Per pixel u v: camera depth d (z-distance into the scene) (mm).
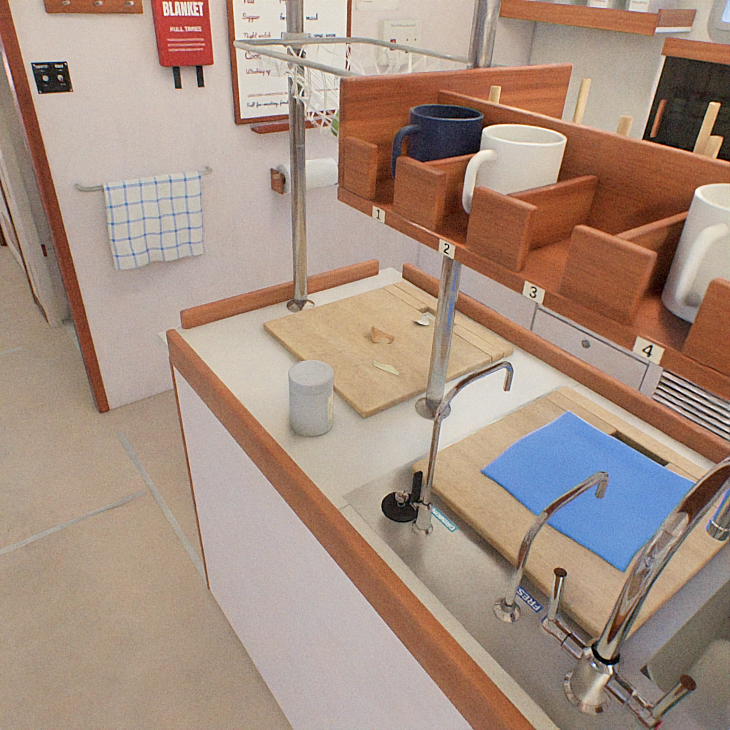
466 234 609
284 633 1273
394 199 641
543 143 616
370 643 904
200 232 2260
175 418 2443
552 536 852
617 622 598
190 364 1149
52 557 1860
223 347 1254
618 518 884
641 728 656
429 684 784
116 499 2069
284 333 1278
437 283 1471
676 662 886
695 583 818
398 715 902
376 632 872
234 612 1610
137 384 2493
